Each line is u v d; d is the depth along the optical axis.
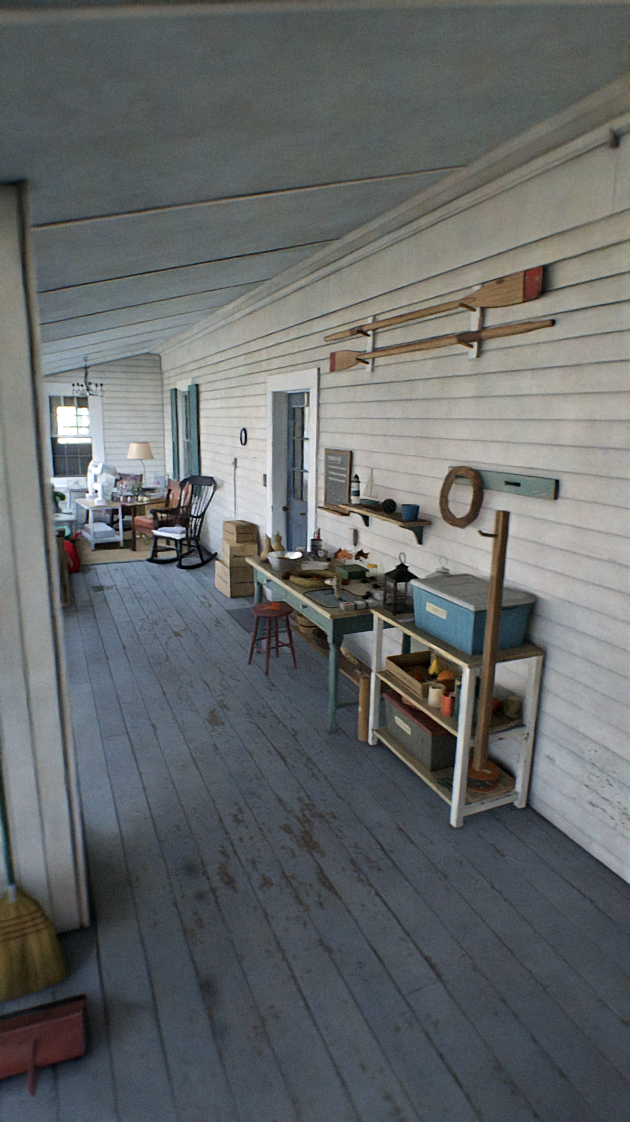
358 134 1.877
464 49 1.441
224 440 7.205
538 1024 1.816
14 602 1.821
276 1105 1.589
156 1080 1.646
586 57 1.663
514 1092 1.625
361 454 4.150
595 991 1.928
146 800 2.881
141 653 4.682
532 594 2.768
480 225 2.863
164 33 1.083
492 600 2.455
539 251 2.562
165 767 3.157
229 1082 1.645
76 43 1.048
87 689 4.048
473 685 2.563
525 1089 1.633
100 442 10.235
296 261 4.181
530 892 2.340
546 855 2.544
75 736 3.448
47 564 1.840
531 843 2.617
